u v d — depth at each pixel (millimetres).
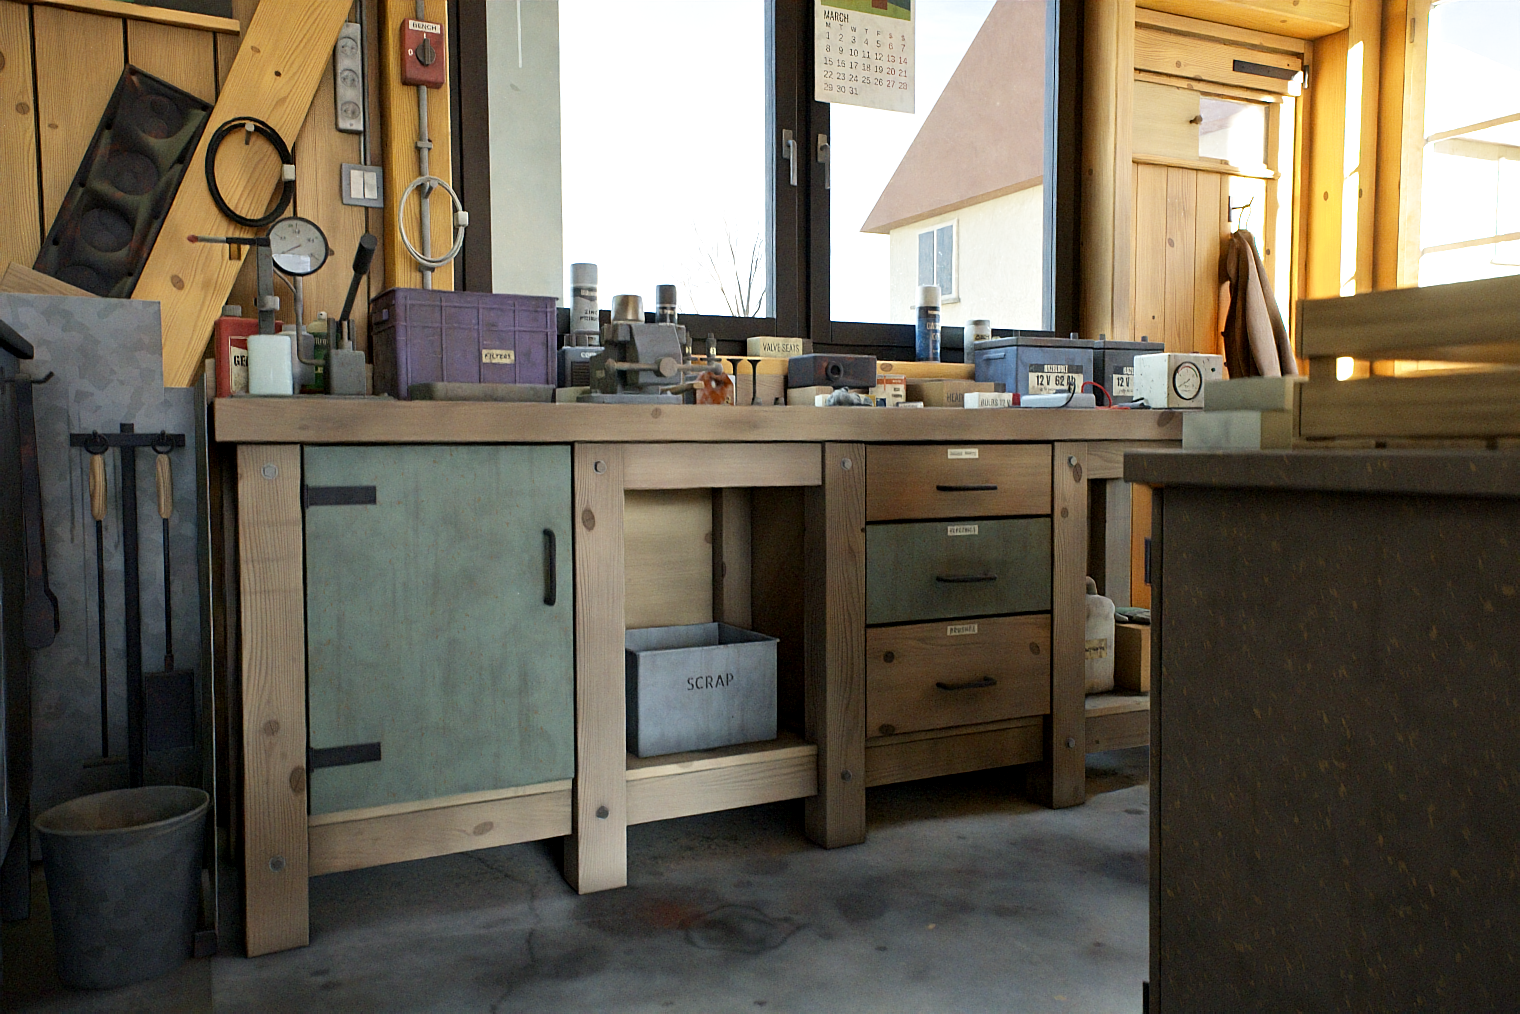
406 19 2406
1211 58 3635
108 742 2239
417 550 1948
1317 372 1108
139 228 2299
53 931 1787
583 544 2070
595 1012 1667
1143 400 2768
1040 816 2524
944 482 2411
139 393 2237
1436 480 976
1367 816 1063
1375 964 1062
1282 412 1216
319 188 2526
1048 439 2480
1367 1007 1071
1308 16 3628
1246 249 3640
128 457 2122
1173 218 3623
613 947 1878
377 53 2567
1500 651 956
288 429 1817
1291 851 1134
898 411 2309
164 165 2313
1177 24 3565
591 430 2032
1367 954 1068
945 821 2491
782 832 2423
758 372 2853
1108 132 3334
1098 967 1805
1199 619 1224
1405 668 1026
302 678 1874
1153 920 1297
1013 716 2515
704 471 2180
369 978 1782
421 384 2032
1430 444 1007
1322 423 1095
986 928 1946
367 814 1956
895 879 2162
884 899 2068
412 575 1946
